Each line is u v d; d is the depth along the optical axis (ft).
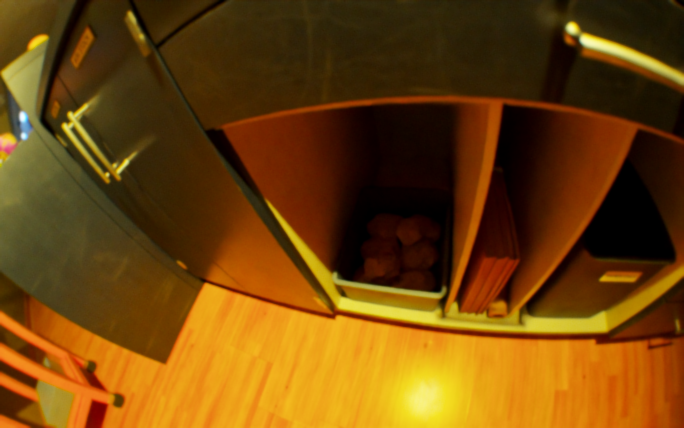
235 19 0.440
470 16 0.321
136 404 2.138
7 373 1.494
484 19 0.314
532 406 1.327
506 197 1.320
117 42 0.506
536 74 0.348
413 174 2.903
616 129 0.444
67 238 1.443
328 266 1.844
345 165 2.029
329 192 1.770
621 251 1.053
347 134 2.026
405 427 1.599
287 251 1.386
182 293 2.796
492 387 1.576
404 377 1.881
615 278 0.812
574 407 1.129
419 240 2.001
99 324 1.710
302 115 1.342
